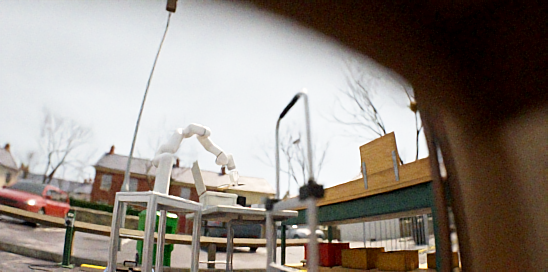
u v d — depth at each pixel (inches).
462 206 22.70
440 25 7.56
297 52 3.75
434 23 7.07
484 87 6.26
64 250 76.01
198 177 90.95
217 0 2.81
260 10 2.98
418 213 61.77
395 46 4.22
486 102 6.14
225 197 88.12
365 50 3.61
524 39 5.15
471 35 7.02
